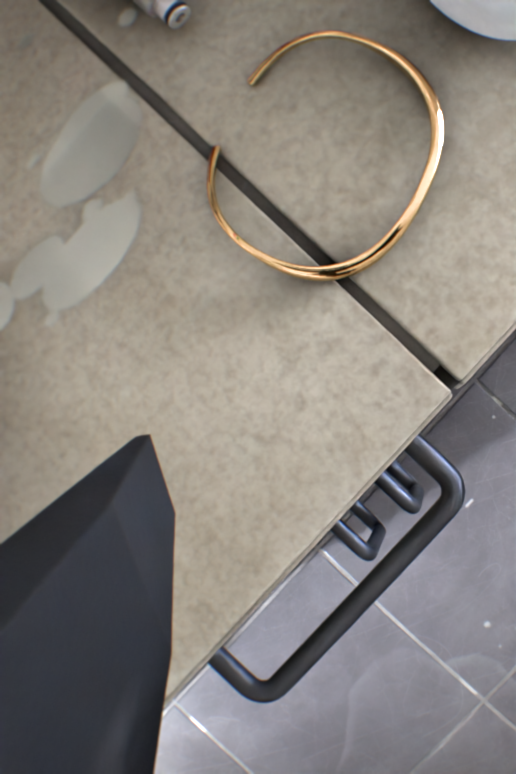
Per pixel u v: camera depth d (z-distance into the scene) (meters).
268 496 0.197
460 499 0.343
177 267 0.199
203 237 0.199
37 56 0.200
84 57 0.200
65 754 0.052
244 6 0.201
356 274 0.199
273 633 1.039
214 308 0.198
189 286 0.198
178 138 0.199
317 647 0.340
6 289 0.197
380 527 0.602
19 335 0.198
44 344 0.198
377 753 1.036
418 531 0.342
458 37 0.201
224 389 0.198
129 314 0.198
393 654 1.039
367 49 0.201
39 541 0.058
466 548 1.044
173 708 1.034
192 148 0.199
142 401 0.198
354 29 0.201
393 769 1.035
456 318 0.199
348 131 0.200
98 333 0.198
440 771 1.036
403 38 0.201
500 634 1.041
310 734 1.035
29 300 0.198
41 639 0.051
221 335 0.198
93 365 0.198
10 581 0.053
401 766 1.035
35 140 0.199
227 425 0.198
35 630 0.051
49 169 0.198
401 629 1.040
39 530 0.060
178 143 0.199
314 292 0.199
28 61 0.200
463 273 0.199
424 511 1.044
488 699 1.039
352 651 1.039
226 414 0.198
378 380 0.198
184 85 0.200
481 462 1.047
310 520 0.197
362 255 0.194
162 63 0.200
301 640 1.039
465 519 1.045
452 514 0.343
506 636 1.041
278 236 0.199
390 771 1.035
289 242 0.199
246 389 0.198
